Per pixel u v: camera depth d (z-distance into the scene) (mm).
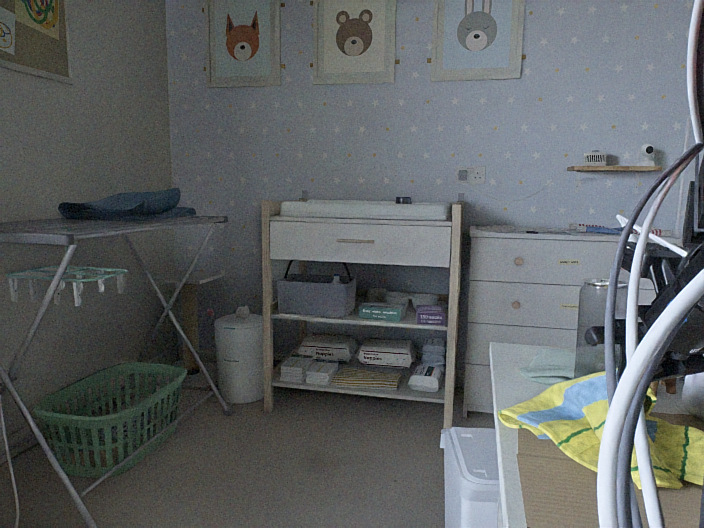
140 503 1743
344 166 2779
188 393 2661
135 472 1929
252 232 2948
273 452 2087
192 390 2700
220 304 3054
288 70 2774
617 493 156
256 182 2901
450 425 2269
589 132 2496
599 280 764
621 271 2168
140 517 1670
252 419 2377
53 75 2117
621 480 156
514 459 593
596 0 2412
